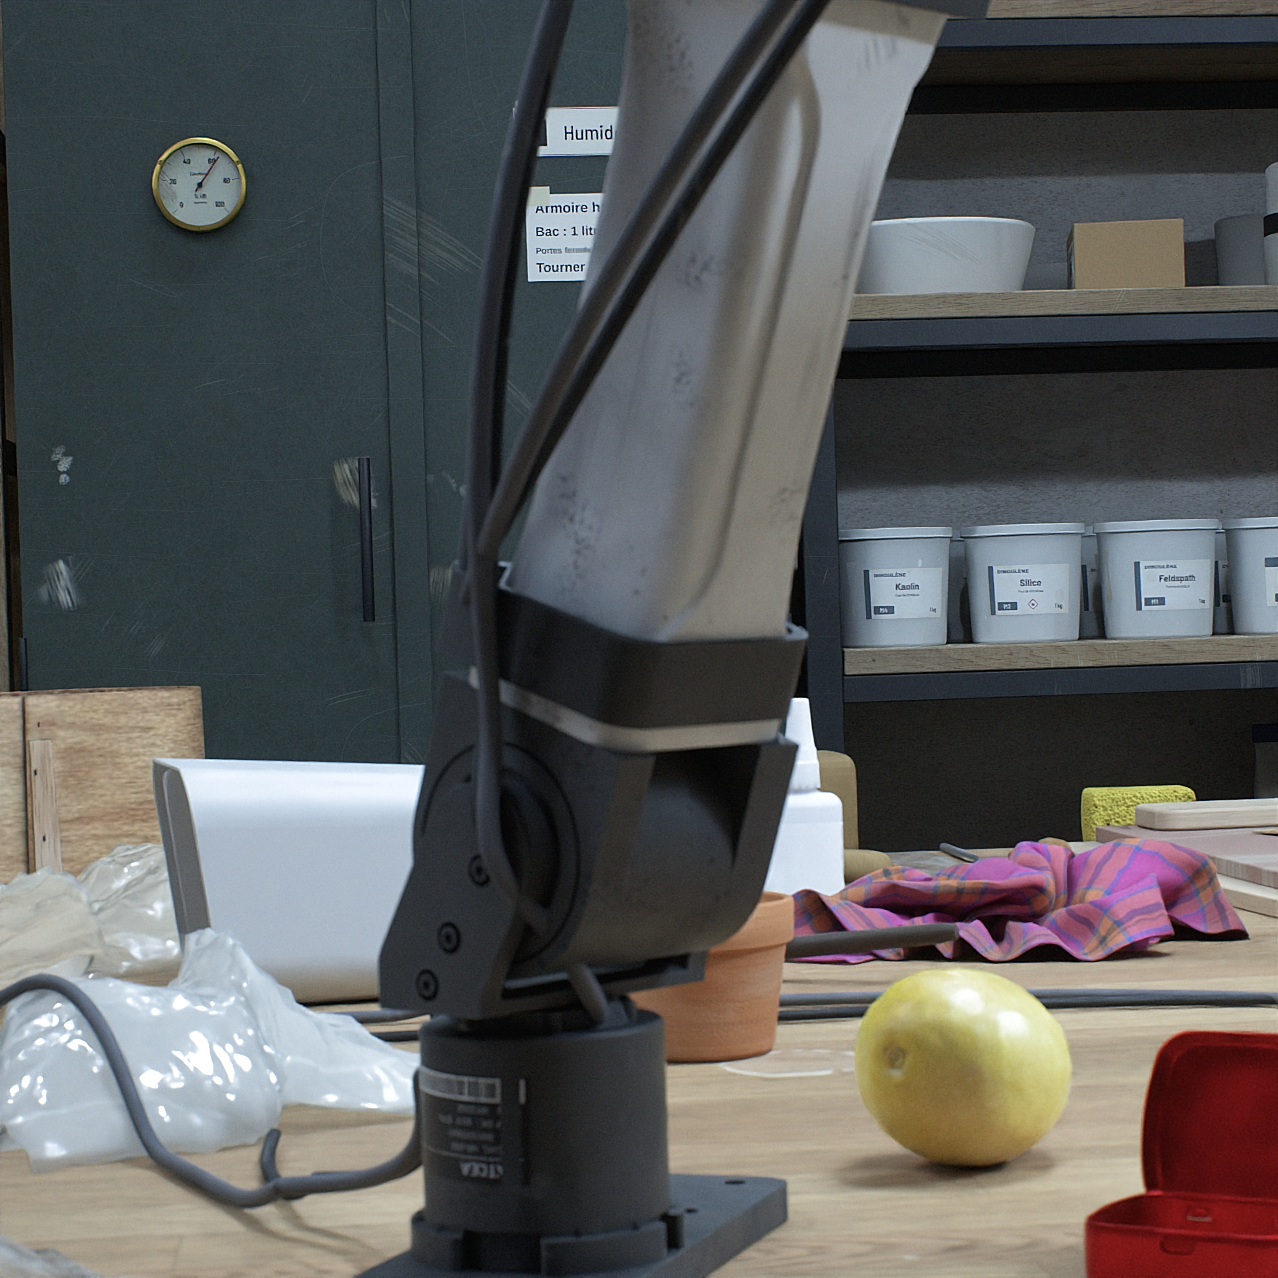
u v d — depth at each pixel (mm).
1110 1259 740
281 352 3090
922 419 3659
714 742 722
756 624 719
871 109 687
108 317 3074
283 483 3092
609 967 778
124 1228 854
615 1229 735
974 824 3669
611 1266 730
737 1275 770
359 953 1321
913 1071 879
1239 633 3342
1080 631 3484
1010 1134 884
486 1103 732
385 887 1324
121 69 3073
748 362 688
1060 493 3675
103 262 3073
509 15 3109
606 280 629
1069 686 3225
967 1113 877
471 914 718
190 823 1372
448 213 3105
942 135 3658
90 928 1158
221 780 1313
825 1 610
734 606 711
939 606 3266
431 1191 748
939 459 3661
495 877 705
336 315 3095
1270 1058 789
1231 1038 793
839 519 3650
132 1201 894
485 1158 733
